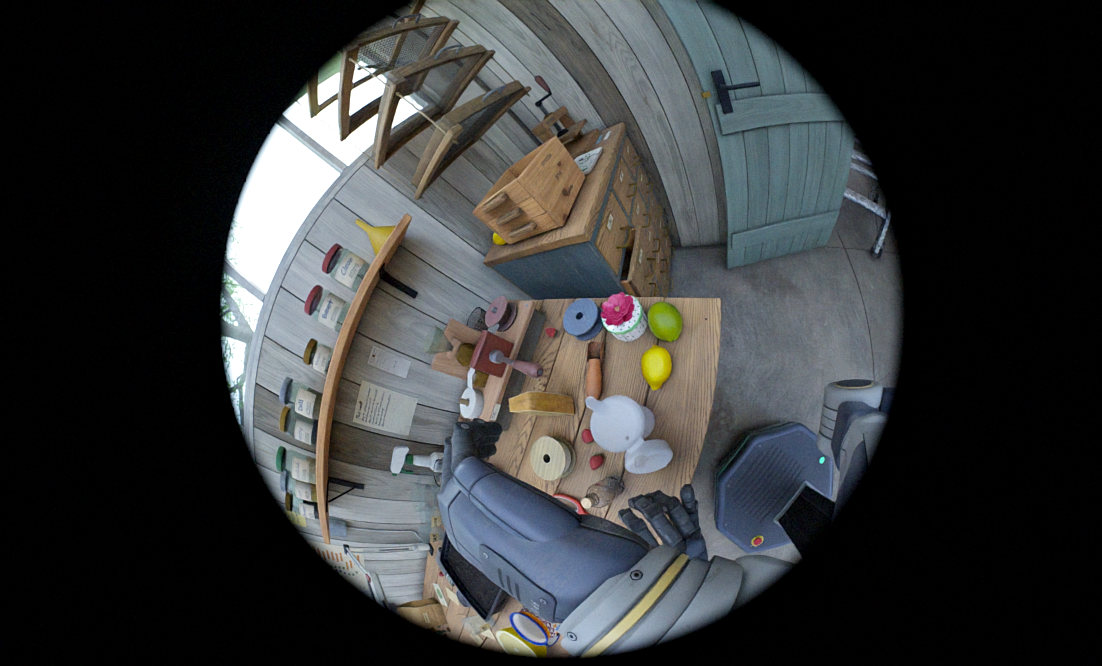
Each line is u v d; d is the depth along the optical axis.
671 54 0.289
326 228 0.280
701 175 0.731
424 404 0.524
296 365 0.221
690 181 0.792
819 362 0.453
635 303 0.353
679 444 0.242
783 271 0.724
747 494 0.339
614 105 0.584
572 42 0.344
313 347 0.243
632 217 0.637
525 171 0.337
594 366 0.370
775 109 0.210
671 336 0.296
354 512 0.231
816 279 0.560
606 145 0.563
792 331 0.609
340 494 0.201
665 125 0.589
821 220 0.426
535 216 0.425
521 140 0.771
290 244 0.207
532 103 0.652
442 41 0.169
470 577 0.212
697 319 0.313
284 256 0.196
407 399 0.482
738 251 0.827
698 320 0.312
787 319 0.646
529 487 0.066
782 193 0.464
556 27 0.284
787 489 0.244
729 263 0.919
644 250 0.616
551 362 0.470
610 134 0.608
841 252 0.437
